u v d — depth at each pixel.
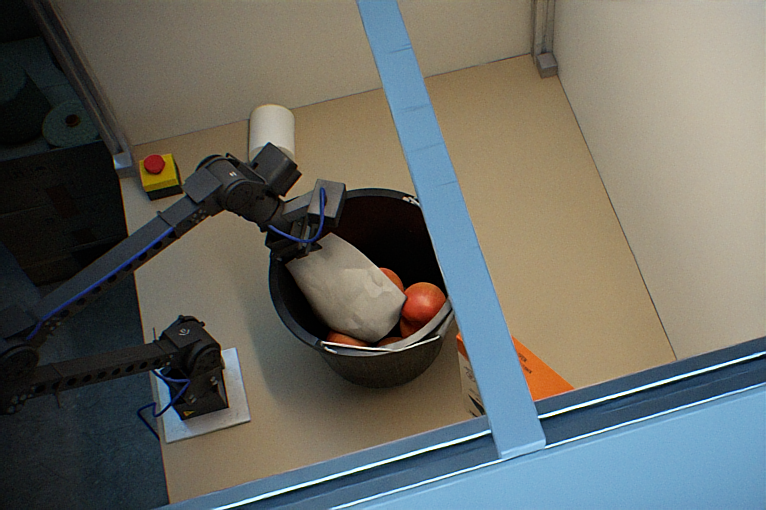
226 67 2.086
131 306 2.926
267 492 0.755
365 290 1.807
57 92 2.841
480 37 2.233
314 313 1.859
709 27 1.395
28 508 2.650
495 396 0.774
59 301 1.458
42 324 1.437
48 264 2.881
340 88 2.239
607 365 1.963
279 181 1.625
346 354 1.678
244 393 1.924
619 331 1.997
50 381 1.541
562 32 2.157
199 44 2.013
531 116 2.241
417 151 0.880
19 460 2.710
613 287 2.043
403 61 0.926
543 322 2.006
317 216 1.604
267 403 1.925
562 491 0.860
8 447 2.727
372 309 1.822
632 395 0.802
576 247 2.086
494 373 0.783
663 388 0.805
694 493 0.997
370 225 1.887
